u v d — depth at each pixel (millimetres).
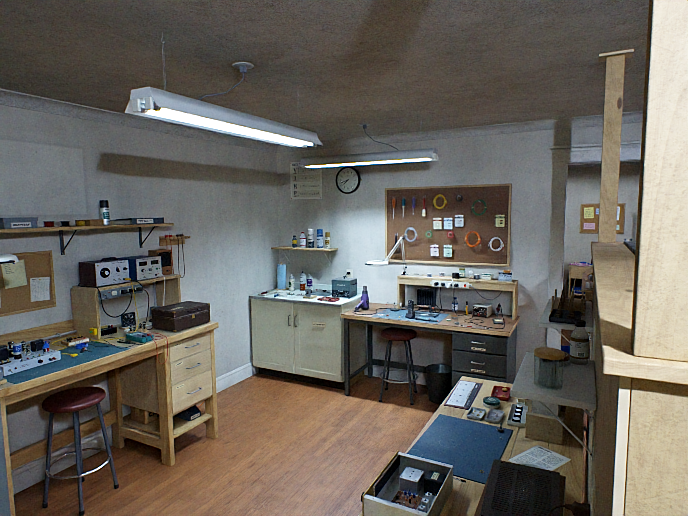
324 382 4528
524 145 3914
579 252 7459
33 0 1556
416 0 1590
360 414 3896
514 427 2027
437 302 4407
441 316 4048
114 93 2775
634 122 3528
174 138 3847
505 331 3540
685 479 512
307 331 4467
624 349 552
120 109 3205
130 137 3479
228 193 4451
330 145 4766
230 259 4512
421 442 1898
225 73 2401
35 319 2925
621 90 2161
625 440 538
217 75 2434
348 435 3535
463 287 4045
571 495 1543
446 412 2185
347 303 4363
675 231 495
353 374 4373
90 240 3229
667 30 481
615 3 1631
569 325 1850
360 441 3441
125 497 2796
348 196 4741
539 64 2312
